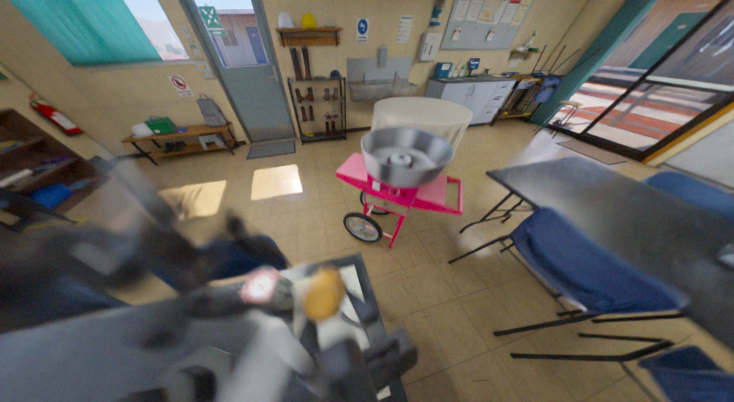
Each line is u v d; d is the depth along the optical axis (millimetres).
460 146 2778
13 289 114
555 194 851
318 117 2922
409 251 1396
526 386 830
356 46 2314
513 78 2745
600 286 596
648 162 2303
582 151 2611
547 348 933
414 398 813
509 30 2585
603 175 969
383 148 1120
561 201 813
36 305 136
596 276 596
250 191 2004
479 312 1070
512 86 2862
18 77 1756
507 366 886
